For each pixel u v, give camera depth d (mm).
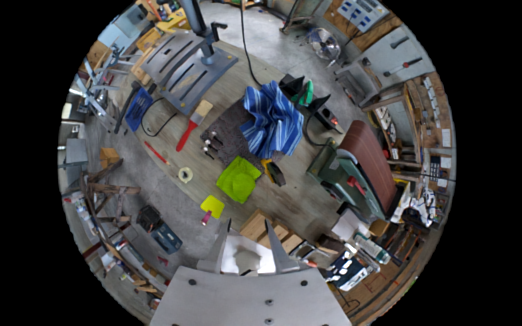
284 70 1264
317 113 424
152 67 203
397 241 1032
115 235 706
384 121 1087
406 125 894
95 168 1075
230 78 428
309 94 279
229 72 426
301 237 488
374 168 226
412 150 927
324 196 481
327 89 1311
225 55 388
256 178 455
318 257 509
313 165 446
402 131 1037
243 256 584
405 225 1066
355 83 1335
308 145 463
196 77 387
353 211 363
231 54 389
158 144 423
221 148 442
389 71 649
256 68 431
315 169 439
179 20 449
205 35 221
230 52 418
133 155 1192
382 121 1118
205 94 426
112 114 736
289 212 474
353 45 891
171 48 203
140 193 1229
